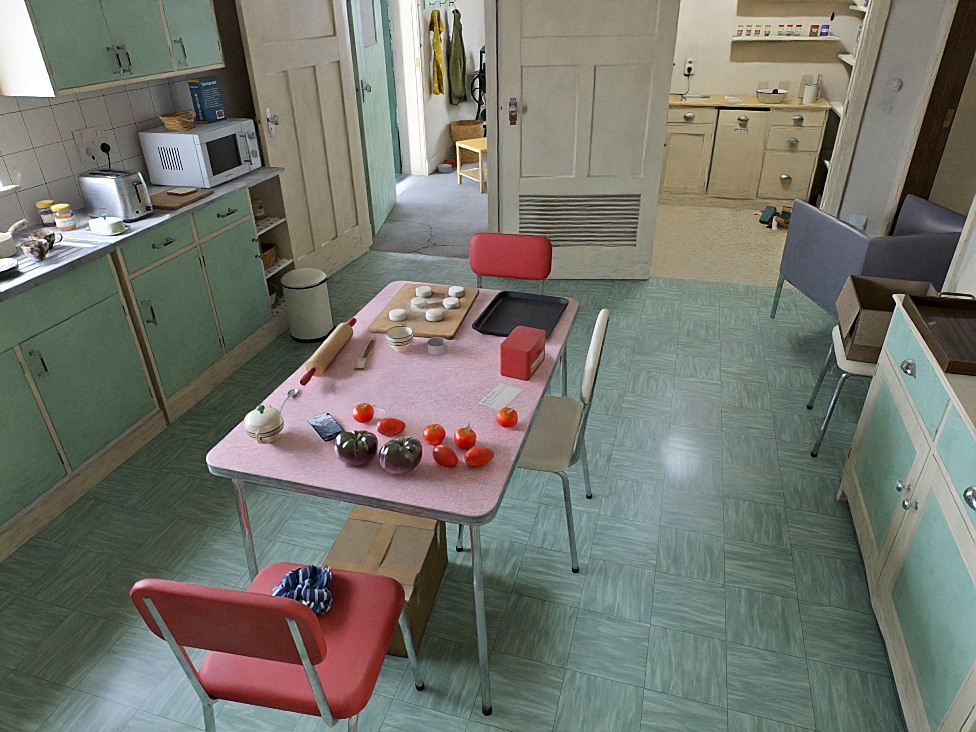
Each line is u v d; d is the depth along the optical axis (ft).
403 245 17.096
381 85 18.166
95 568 7.672
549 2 12.211
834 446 9.433
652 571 7.488
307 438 5.655
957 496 5.200
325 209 14.737
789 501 8.454
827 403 10.391
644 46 12.469
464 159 24.841
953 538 5.207
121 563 7.732
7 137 8.866
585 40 12.462
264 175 11.691
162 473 9.165
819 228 11.165
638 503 8.470
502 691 6.247
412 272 15.466
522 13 12.313
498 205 15.234
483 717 6.028
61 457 8.401
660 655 6.552
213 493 8.781
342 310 13.706
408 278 15.152
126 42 9.405
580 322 13.029
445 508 4.866
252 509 8.498
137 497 8.738
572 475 8.976
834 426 9.854
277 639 3.936
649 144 13.350
